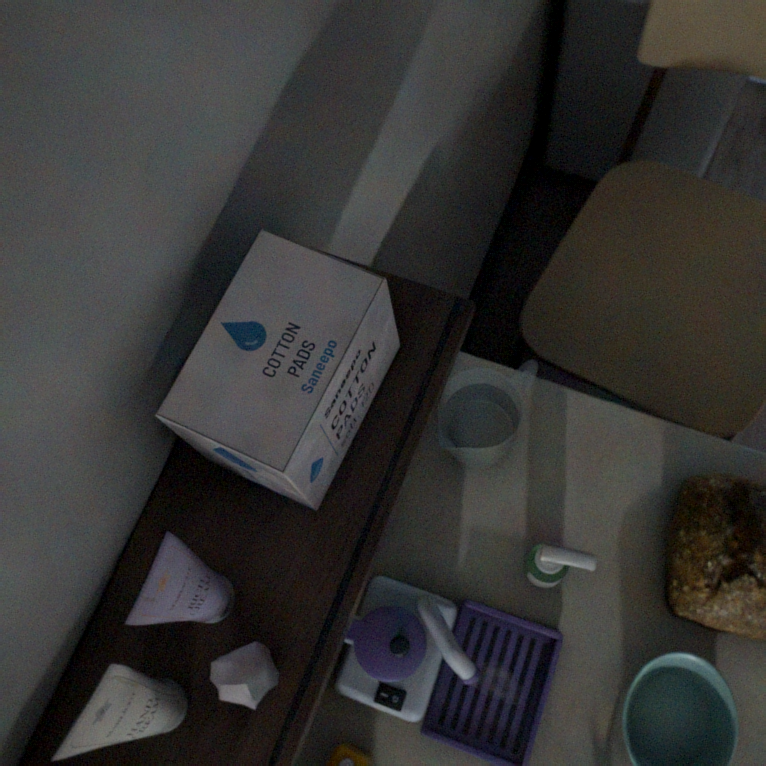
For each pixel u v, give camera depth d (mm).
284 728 588
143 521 663
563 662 998
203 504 663
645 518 1037
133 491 641
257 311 574
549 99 1958
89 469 570
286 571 643
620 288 1449
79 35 424
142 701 549
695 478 1005
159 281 572
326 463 624
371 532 646
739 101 2045
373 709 1000
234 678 596
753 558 926
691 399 1391
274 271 581
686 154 1791
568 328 1439
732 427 1373
